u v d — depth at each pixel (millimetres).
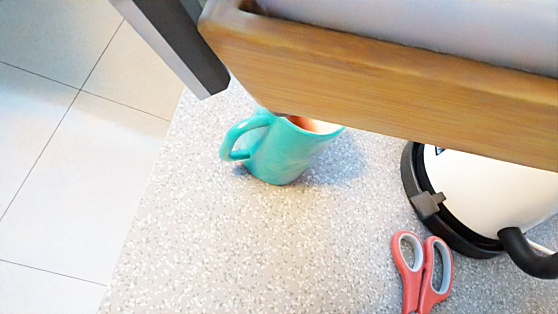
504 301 451
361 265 402
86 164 1241
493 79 75
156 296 314
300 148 351
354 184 454
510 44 73
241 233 370
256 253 366
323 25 79
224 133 421
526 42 71
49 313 1007
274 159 372
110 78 1436
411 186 468
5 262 1026
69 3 1538
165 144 387
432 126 94
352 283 388
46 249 1078
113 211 1199
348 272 392
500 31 70
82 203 1176
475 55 78
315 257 387
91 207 1180
